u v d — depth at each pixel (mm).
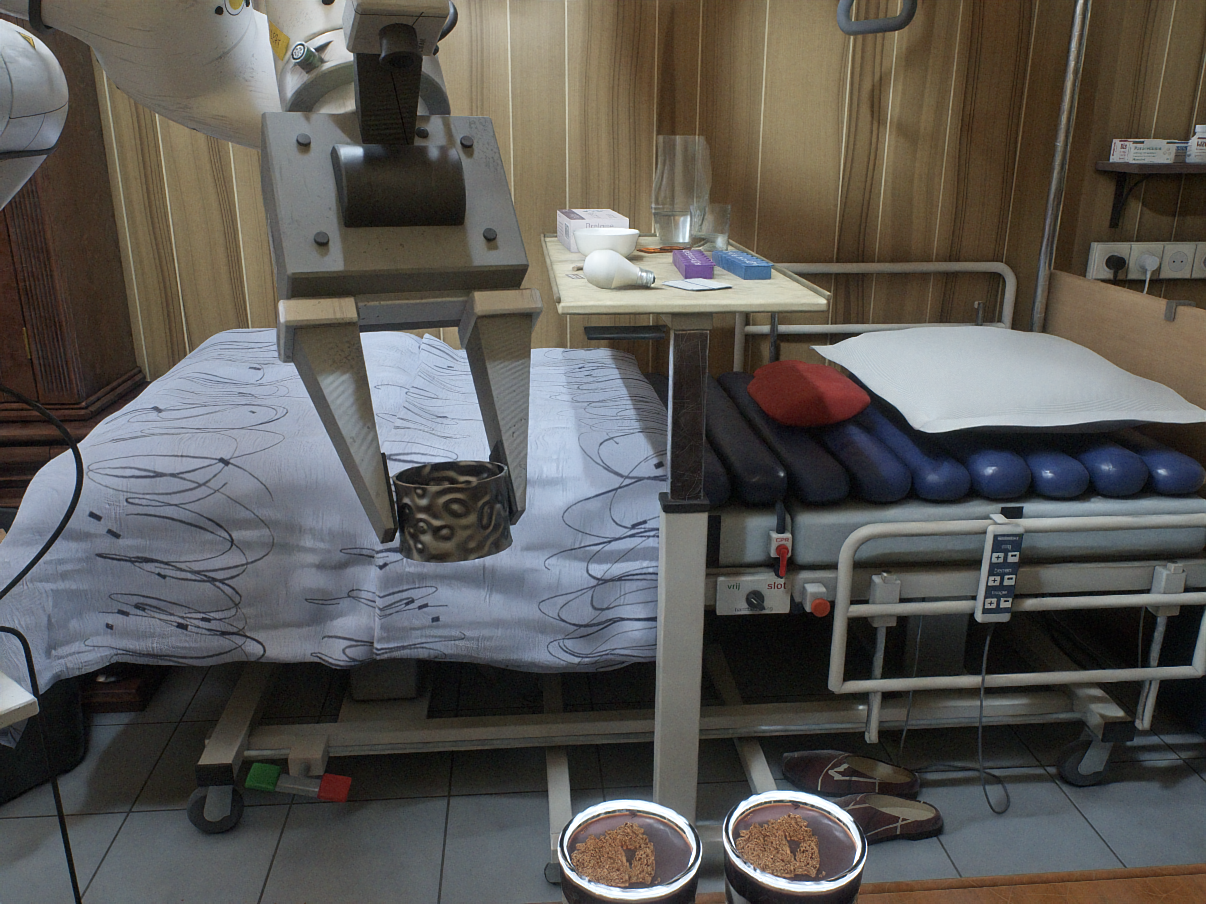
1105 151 2421
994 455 1754
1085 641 2544
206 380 1938
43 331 2013
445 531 378
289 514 1602
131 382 2305
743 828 404
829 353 2255
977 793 1963
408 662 2053
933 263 2432
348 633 1630
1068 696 2015
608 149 2322
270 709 2236
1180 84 2385
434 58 465
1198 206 2484
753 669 2407
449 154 422
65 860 1776
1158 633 1797
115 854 1791
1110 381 1797
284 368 1969
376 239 413
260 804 1924
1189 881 487
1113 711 1928
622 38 2248
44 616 1536
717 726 1948
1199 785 1990
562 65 2255
